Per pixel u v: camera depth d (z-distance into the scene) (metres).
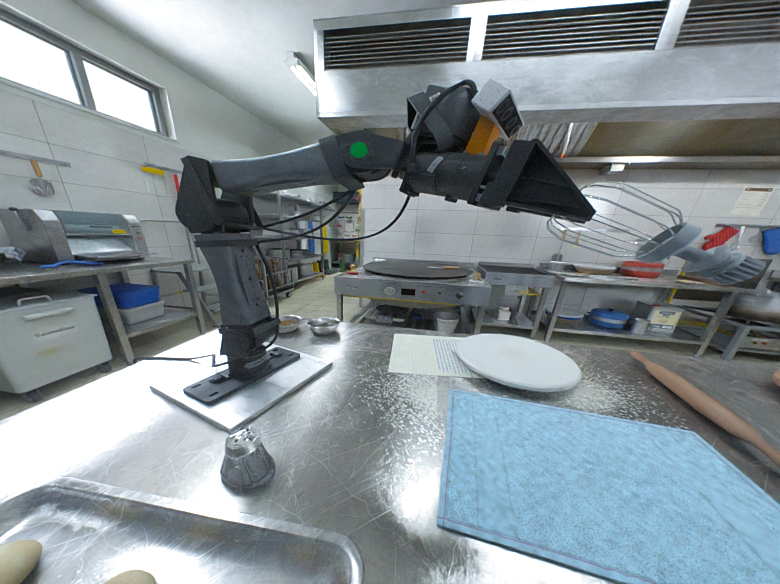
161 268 2.398
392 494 0.283
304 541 0.225
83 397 0.417
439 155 0.286
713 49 1.087
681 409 0.448
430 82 1.296
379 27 1.315
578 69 1.182
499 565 0.225
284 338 0.671
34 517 0.245
